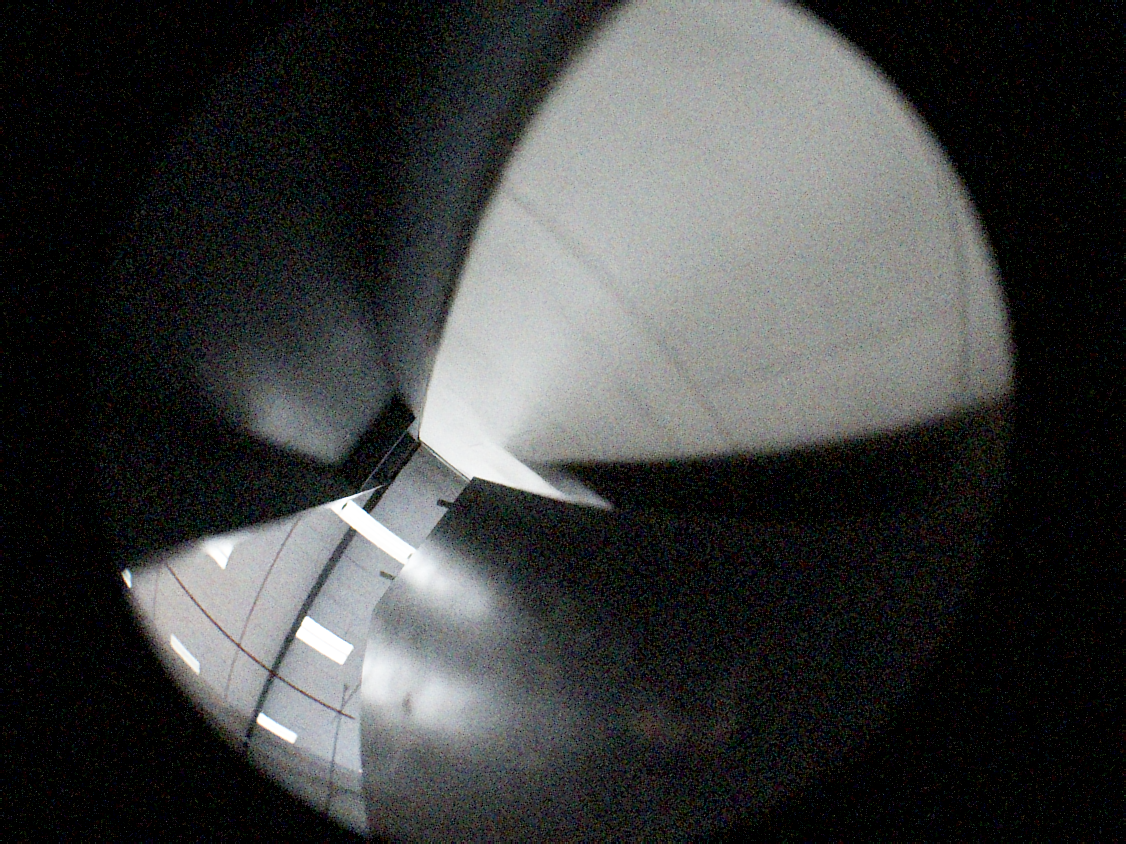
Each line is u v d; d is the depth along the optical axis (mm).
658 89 52
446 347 354
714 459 220
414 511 5437
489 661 144
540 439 426
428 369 478
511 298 210
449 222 121
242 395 131
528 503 318
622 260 135
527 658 130
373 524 3094
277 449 237
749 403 153
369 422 644
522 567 224
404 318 252
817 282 75
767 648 51
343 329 246
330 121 53
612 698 76
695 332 143
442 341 347
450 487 5888
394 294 222
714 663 63
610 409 256
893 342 55
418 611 285
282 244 94
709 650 70
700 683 59
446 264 159
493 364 316
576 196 116
